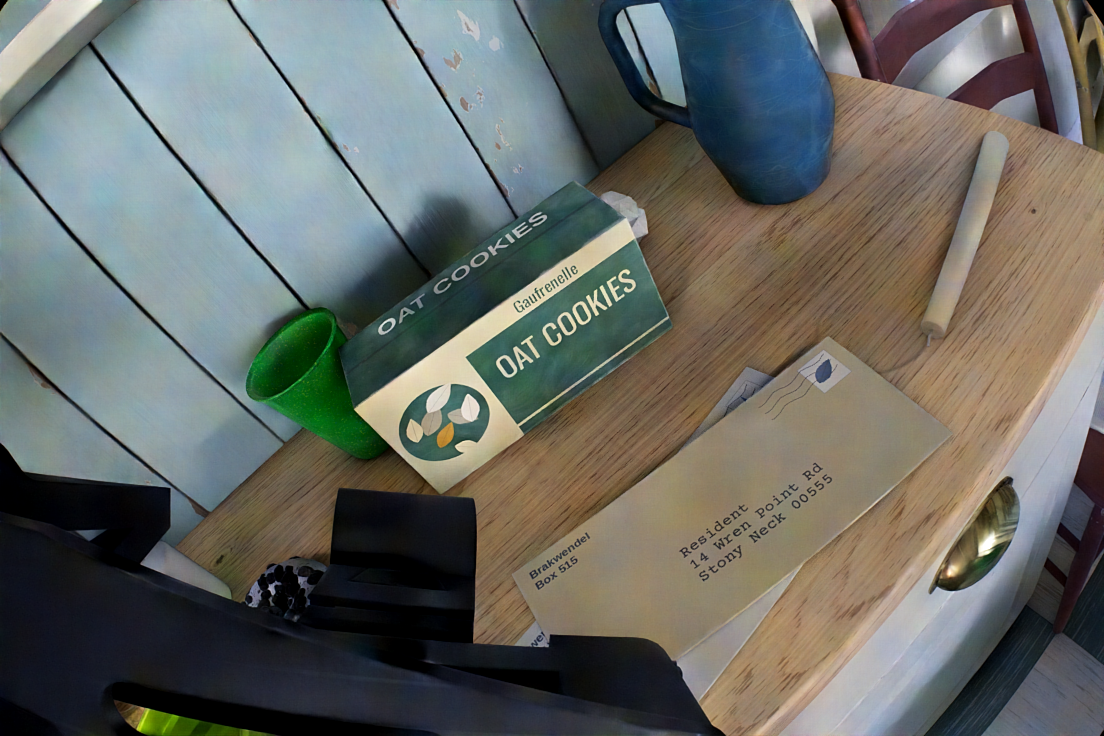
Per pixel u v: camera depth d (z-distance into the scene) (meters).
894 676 0.480
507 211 0.621
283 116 0.478
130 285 0.466
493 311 0.414
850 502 0.343
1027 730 0.838
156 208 0.454
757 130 0.456
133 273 0.463
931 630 0.483
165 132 0.434
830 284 0.447
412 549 0.090
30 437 0.459
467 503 0.097
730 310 0.472
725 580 0.347
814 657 0.305
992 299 0.381
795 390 0.402
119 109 0.407
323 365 0.459
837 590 0.321
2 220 0.385
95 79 0.386
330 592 0.077
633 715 0.054
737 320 0.463
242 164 0.477
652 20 0.610
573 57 0.586
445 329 0.421
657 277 0.526
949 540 0.327
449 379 0.428
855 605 0.312
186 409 0.532
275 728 0.064
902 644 0.439
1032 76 0.743
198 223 0.477
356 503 0.092
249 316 0.531
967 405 0.348
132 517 0.139
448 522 0.093
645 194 0.604
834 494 0.350
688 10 0.413
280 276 0.550
